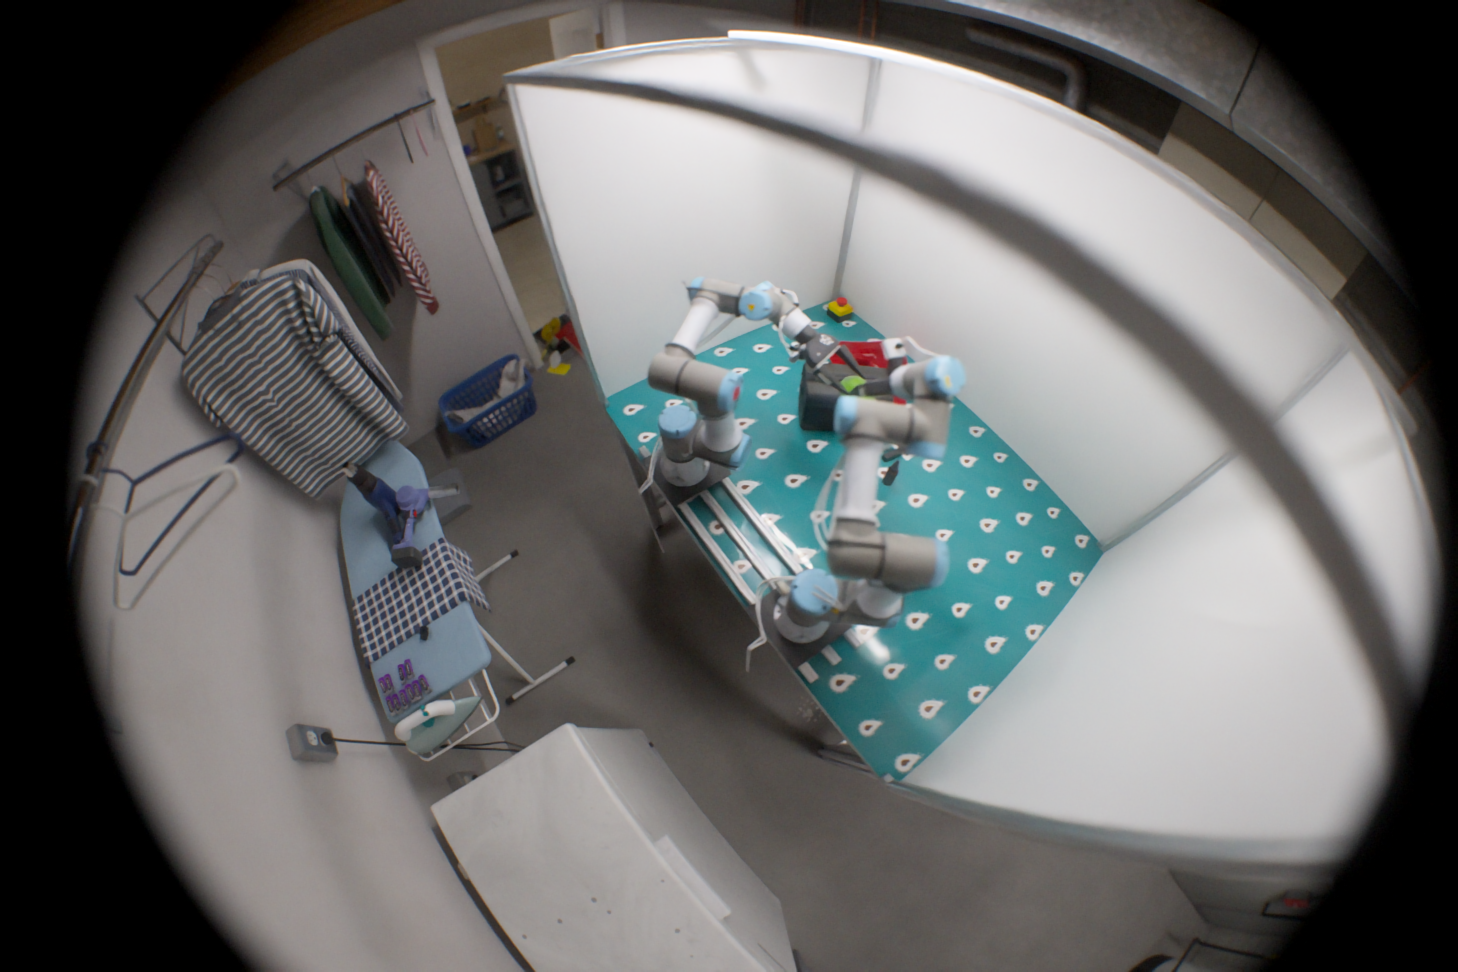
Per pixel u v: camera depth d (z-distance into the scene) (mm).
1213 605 403
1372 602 52
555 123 618
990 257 991
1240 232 243
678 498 1139
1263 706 205
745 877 1192
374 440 1102
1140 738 345
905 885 1337
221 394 593
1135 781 294
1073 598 1037
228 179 601
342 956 278
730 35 616
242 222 779
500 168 3328
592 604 1894
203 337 472
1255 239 230
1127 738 367
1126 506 1005
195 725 307
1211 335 595
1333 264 455
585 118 643
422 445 2293
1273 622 262
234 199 682
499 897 670
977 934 1189
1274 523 366
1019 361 1106
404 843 665
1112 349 838
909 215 1117
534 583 1924
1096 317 121
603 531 2069
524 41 2430
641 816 881
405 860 625
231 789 314
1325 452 304
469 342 2138
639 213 910
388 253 1308
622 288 1060
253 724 457
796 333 909
